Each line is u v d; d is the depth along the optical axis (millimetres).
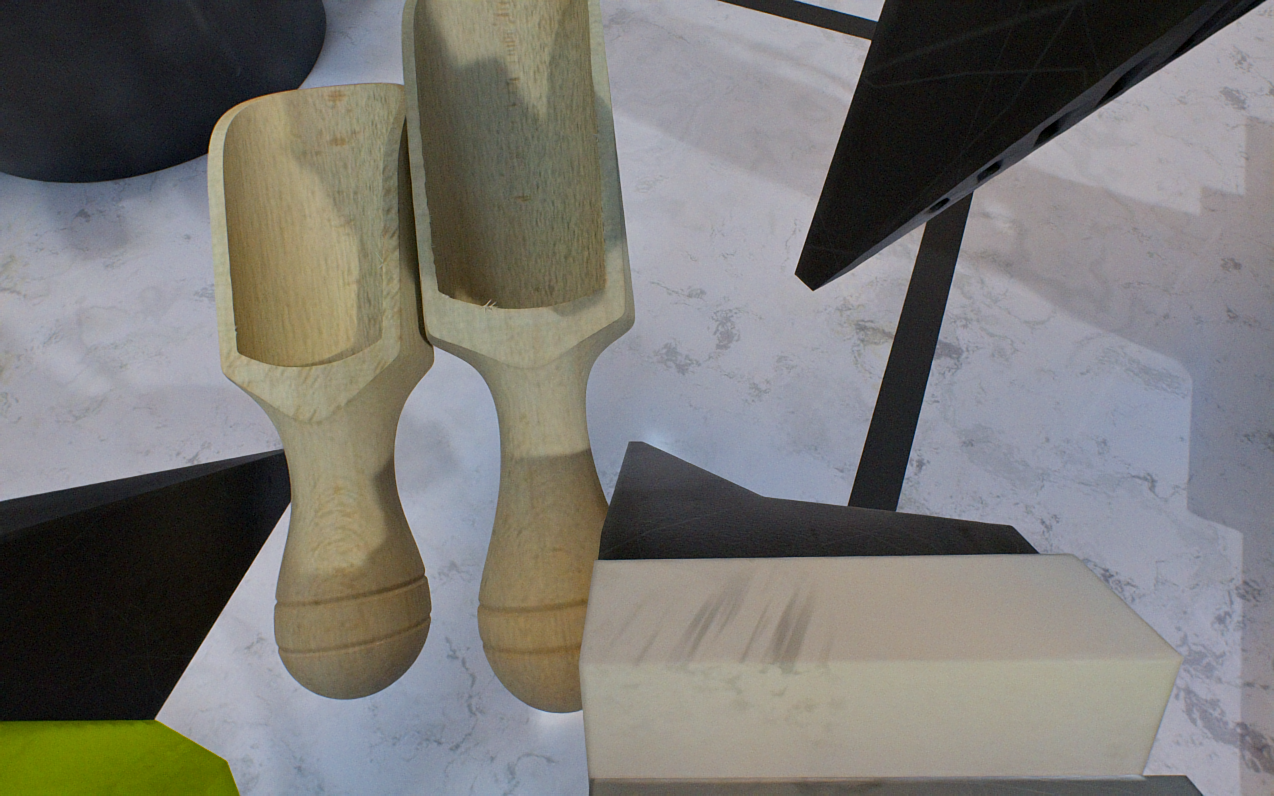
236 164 110
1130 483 258
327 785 211
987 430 268
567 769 214
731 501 69
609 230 104
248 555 99
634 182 327
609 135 107
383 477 104
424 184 105
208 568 91
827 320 291
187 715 220
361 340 122
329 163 123
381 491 103
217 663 227
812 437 266
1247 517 252
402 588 101
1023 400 274
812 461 261
